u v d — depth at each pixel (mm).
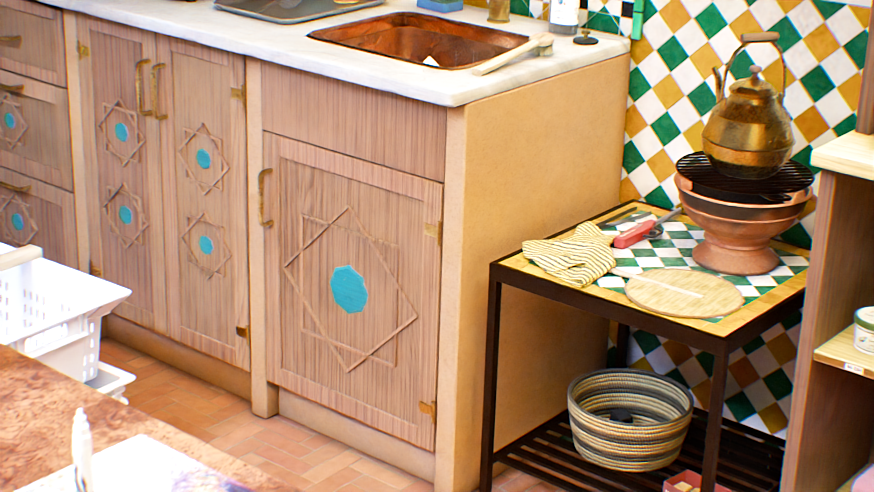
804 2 2928
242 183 3267
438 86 2792
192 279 3481
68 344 3009
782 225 2839
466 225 2897
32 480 1390
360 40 3275
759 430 3212
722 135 2812
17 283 3276
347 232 3095
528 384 3232
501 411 3174
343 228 3099
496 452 3105
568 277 2847
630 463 3011
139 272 3607
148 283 3595
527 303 3144
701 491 2729
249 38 3097
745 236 2844
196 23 3208
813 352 2701
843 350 2702
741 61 3051
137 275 3615
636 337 3412
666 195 3256
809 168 3017
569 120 3088
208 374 3596
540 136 3019
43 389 1561
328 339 3223
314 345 3265
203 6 3365
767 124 2788
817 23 2922
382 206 3018
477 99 2821
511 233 3027
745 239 2861
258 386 3421
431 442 3101
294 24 3227
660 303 2739
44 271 3212
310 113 3073
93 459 1423
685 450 3121
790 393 3188
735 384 3271
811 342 2694
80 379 3072
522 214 3041
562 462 3296
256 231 3281
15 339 2859
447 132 2846
